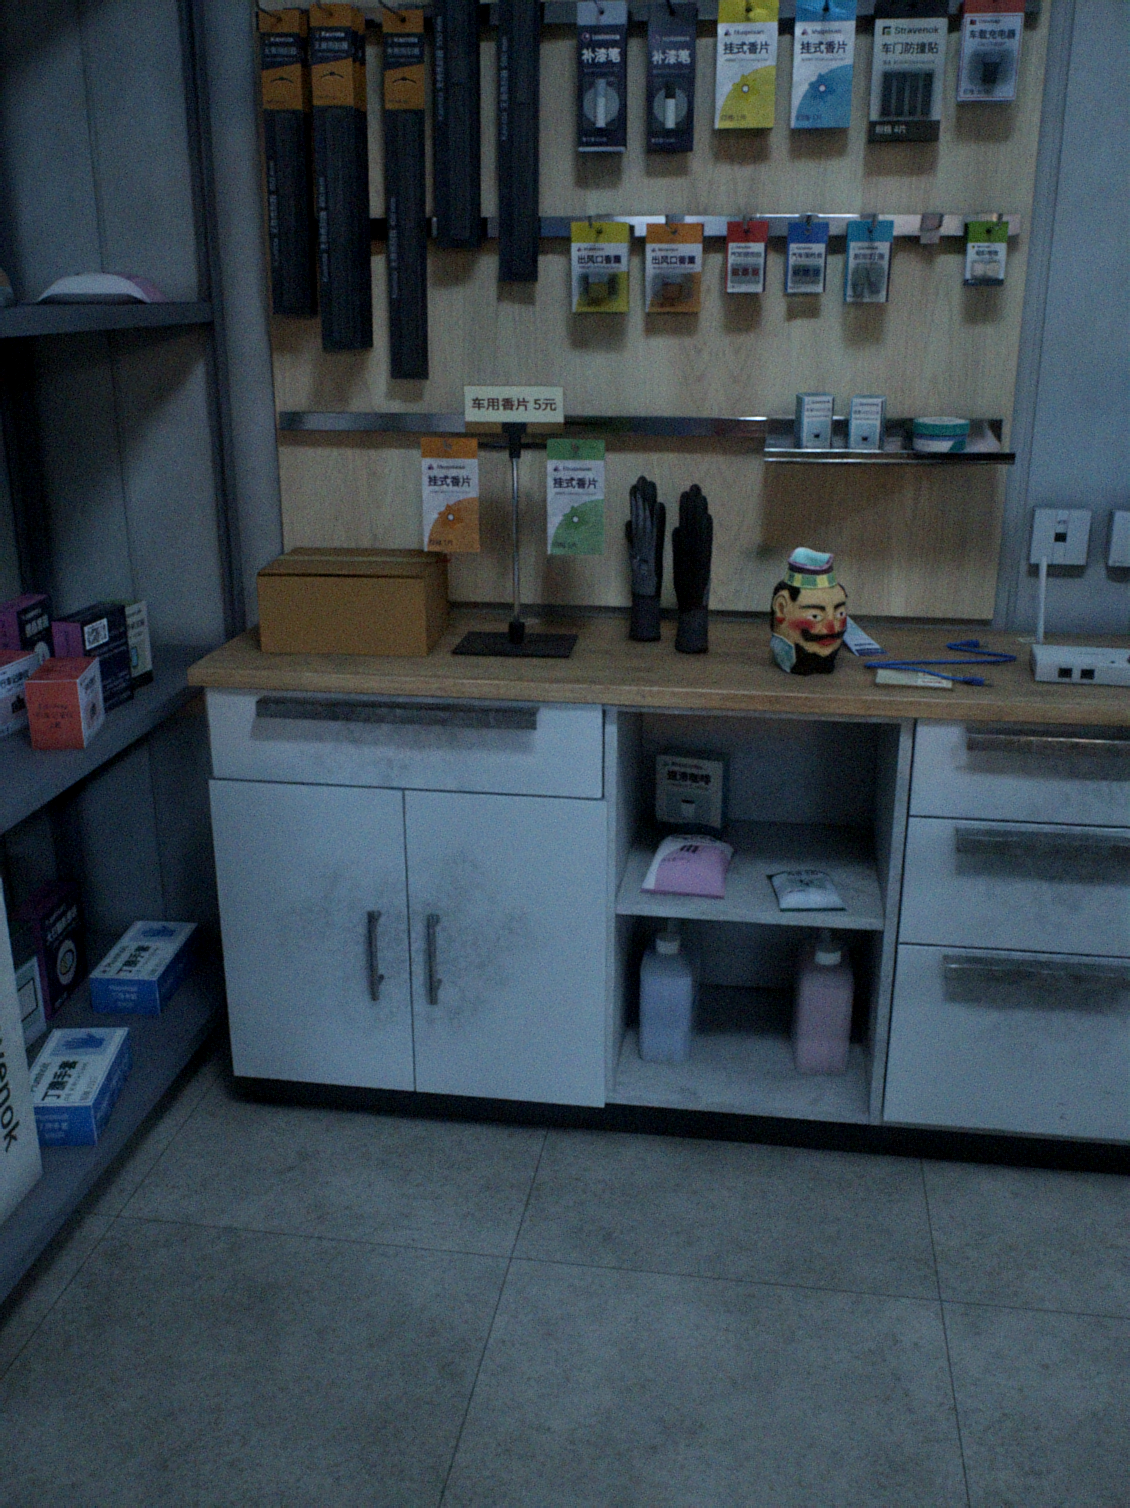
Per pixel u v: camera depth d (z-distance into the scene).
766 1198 2.148
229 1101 2.402
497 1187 2.175
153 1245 2.042
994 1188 2.169
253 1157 2.249
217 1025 2.647
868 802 2.440
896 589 2.309
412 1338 1.863
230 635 2.509
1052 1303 1.923
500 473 2.349
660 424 2.245
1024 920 2.030
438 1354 1.835
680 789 2.389
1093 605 2.285
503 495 2.360
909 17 1.977
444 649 2.199
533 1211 2.119
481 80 2.160
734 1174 2.206
